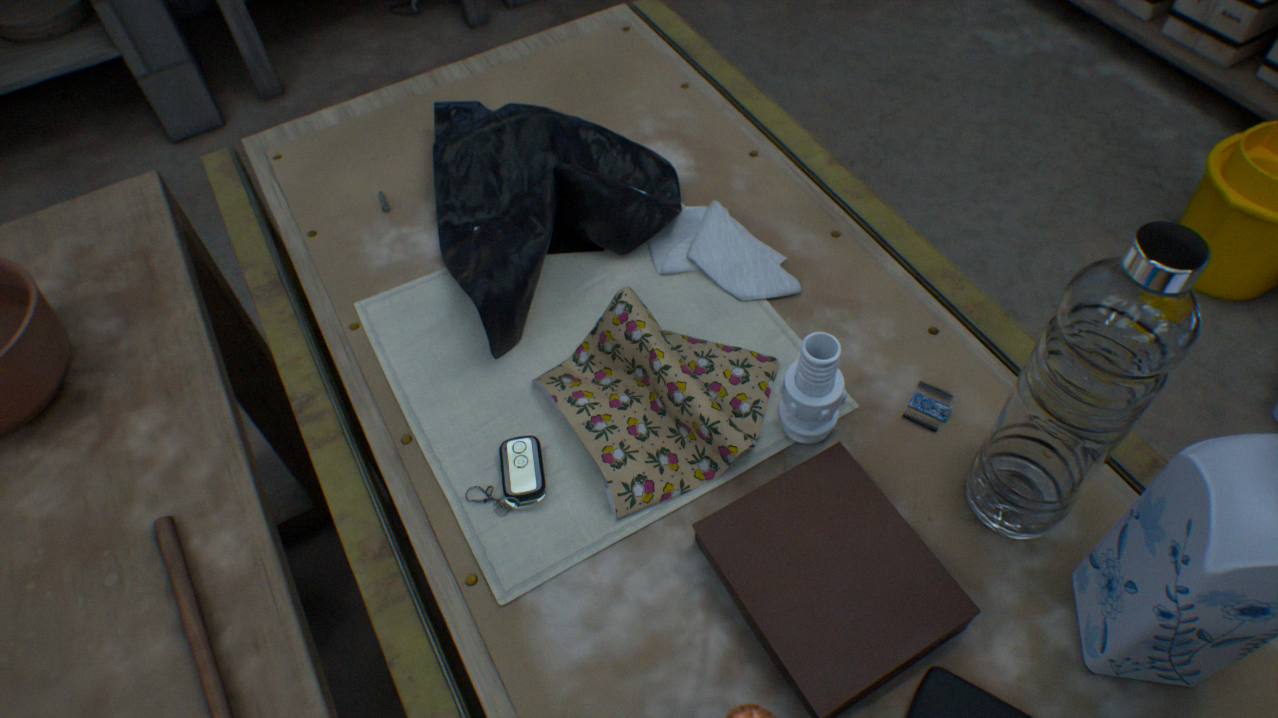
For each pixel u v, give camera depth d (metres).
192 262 1.069
